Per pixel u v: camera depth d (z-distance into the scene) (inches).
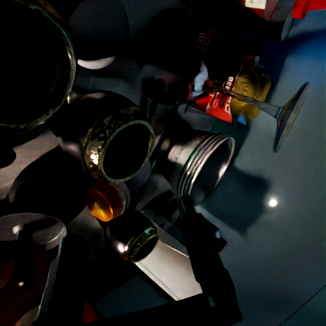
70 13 7.61
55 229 11.15
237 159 157.76
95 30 6.76
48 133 9.74
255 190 138.42
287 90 124.90
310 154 113.60
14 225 9.42
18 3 3.12
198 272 4.26
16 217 9.10
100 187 11.60
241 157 155.54
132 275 29.31
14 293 12.89
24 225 9.68
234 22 16.06
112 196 11.49
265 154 126.57
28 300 14.39
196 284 16.20
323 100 115.07
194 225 5.24
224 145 21.00
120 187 12.09
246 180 150.11
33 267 8.64
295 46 24.74
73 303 5.11
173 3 11.09
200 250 4.62
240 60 14.64
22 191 9.91
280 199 141.02
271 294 125.70
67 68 4.51
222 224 140.95
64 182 11.84
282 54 26.89
